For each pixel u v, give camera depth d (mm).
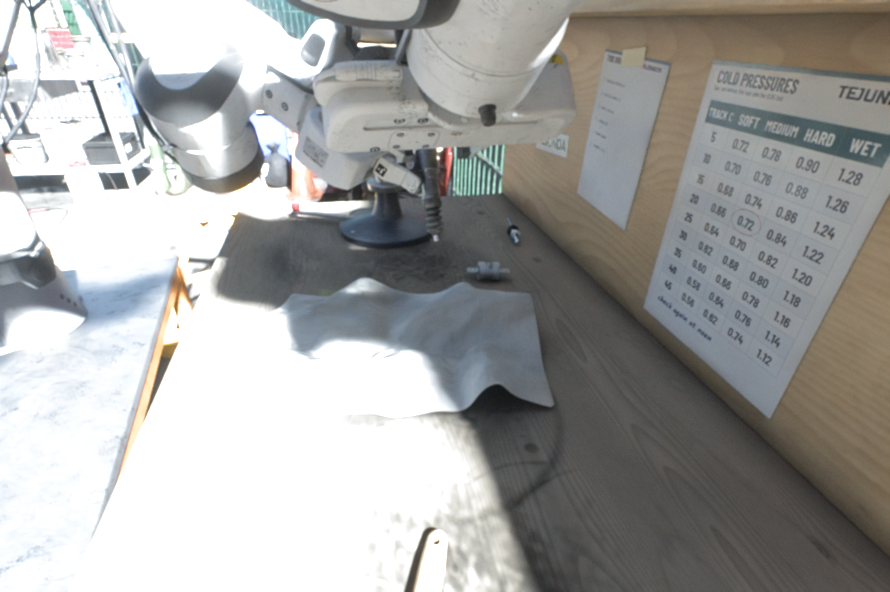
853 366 370
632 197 622
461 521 378
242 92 487
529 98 339
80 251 2748
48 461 559
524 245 857
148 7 542
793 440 427
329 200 3104
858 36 343
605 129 667
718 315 498
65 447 577
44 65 3540
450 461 430
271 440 447
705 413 491
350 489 402
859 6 252
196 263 2649
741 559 356
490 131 378
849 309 368
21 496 518
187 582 334
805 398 412
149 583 333
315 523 374
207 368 537
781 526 381
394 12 203
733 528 378
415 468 422
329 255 803
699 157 501
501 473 420
